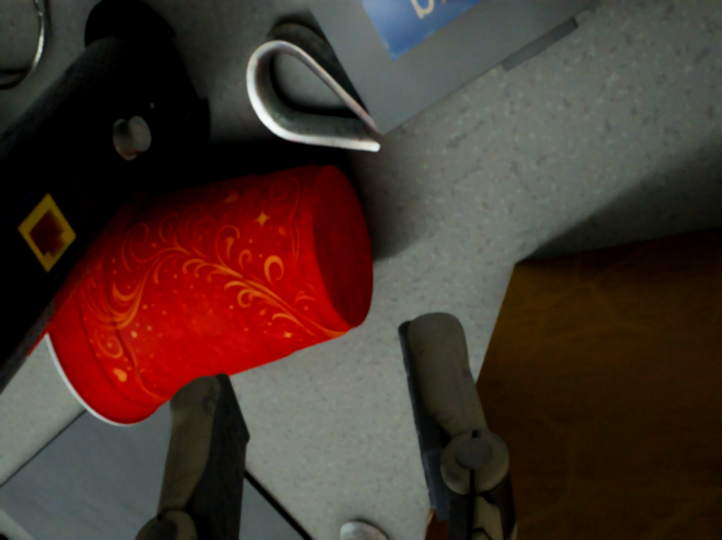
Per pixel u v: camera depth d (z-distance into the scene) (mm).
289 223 275
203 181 333
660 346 244
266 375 394
